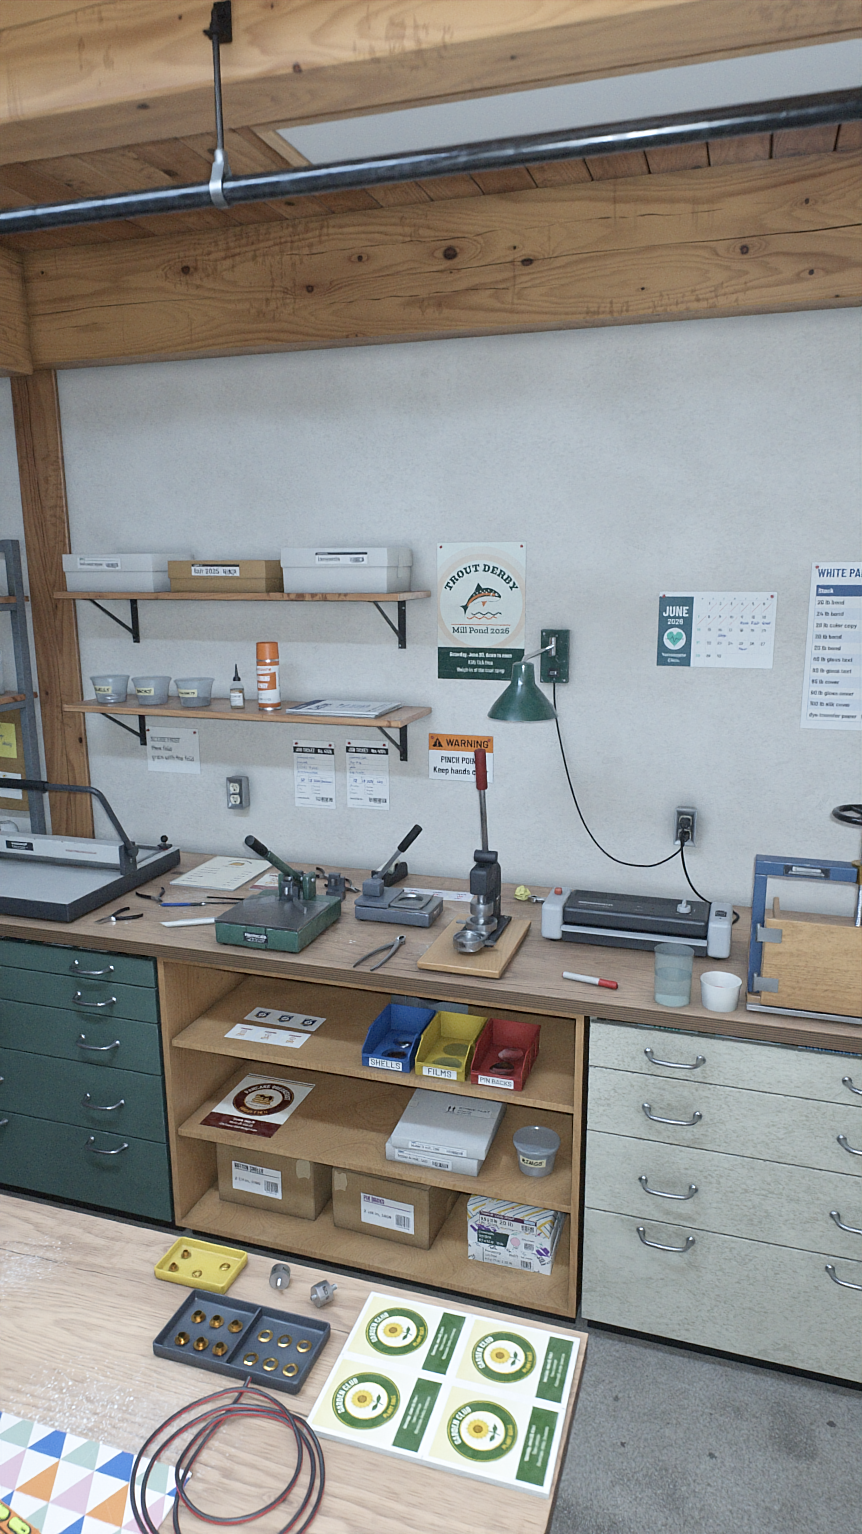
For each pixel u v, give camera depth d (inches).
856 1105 78.81
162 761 126.39
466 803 114.43
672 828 107.43
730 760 104.00
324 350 108.74
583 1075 86.48
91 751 129.62
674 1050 82.67
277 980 113.90
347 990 111.13
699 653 102.71
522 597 107.37
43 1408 44.33
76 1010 102.82
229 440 114.47
